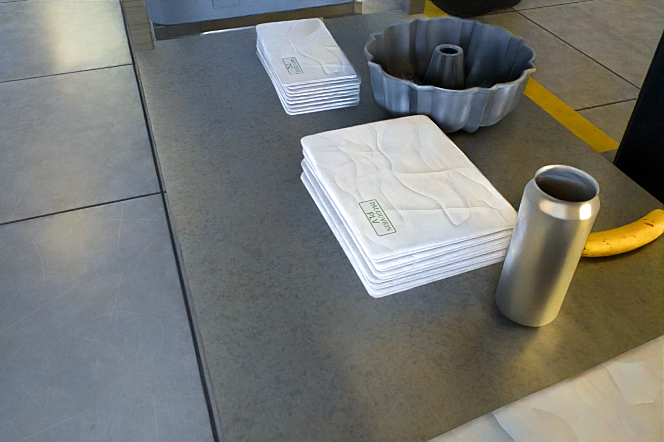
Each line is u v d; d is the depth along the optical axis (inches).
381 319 24.15
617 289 25.55
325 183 27.56
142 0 41.61
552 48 65.31
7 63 61.37
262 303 24.77
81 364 32.64
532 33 68.48
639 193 30.83
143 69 41.42
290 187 30.99
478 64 39.39
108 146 49.48
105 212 42.79
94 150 49.00
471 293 25.30
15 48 64.20
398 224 25.12
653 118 42.13
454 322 24.06
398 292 25.31
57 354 33.15
